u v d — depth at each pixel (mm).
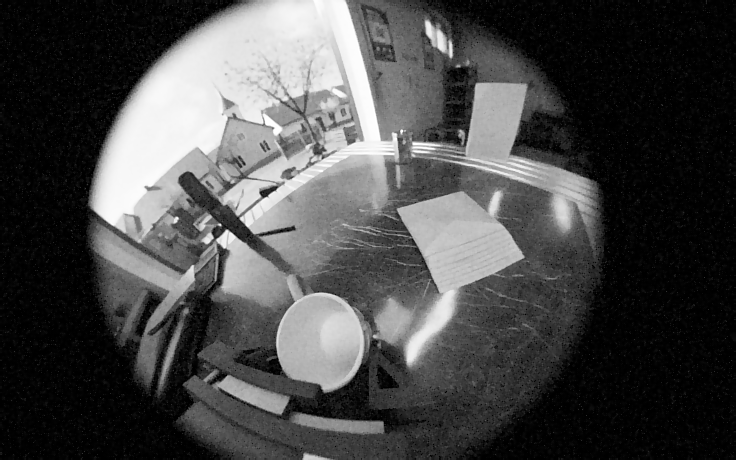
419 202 233
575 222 81
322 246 238
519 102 123
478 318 97
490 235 136
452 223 168
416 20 625
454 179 246
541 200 132
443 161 310
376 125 1233
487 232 139
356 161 476
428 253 155
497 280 109
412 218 203
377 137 1350
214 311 212
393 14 510
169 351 102
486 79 1355
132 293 373
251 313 186
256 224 401
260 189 2795
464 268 131
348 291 169
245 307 198
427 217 192
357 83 952
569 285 58
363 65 766
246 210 3133
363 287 167
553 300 63
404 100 1265
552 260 83
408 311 131
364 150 556
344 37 603
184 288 328
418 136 1822
